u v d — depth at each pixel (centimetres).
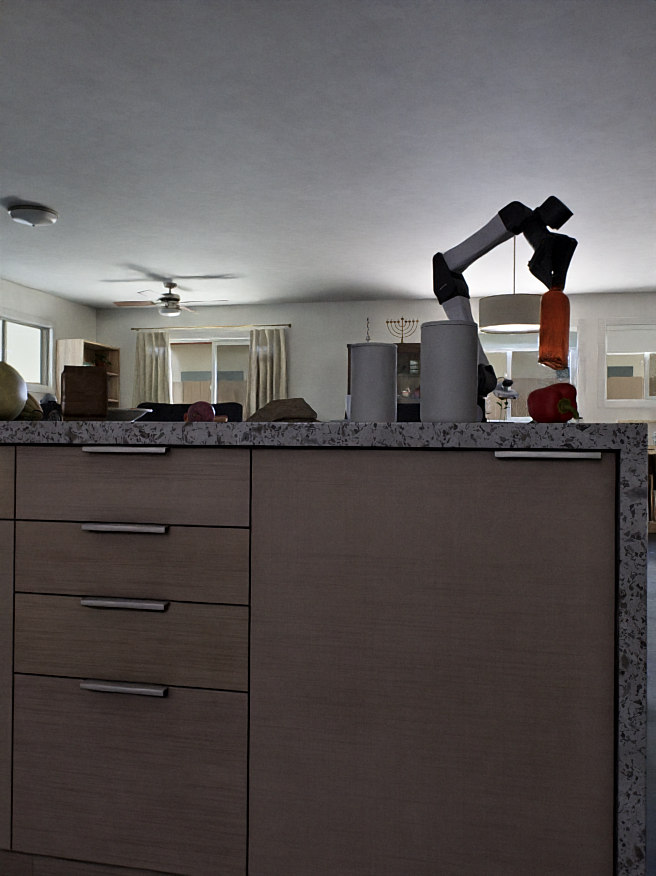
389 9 281.1
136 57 318.2
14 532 145.8
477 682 126.7
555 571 124.1
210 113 372.4
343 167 444.9
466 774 127.0
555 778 123.9
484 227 200.4
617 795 120.6
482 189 481.9
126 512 140.6
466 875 126.8
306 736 132.9
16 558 145.4
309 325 886.0
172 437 136.2
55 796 143.3
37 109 369.5
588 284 771.0
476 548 126.9
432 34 298.2
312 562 132.9
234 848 135.6
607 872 122.1
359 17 286.6
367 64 322.5
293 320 890.2
